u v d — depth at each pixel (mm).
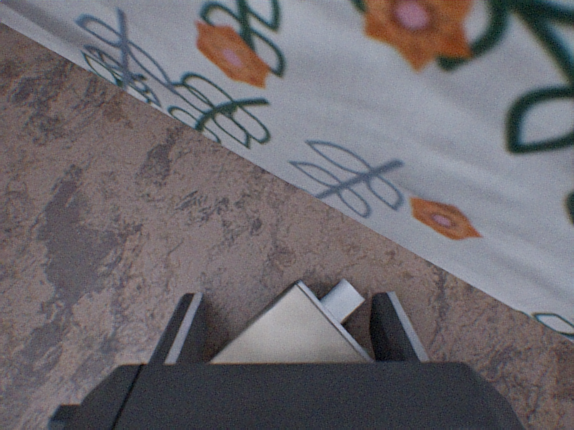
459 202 141
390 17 91
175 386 110
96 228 204
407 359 136
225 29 127
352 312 179
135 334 191
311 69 122
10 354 188
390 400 106
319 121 145
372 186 166
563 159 100
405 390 109
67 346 189
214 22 127
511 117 97
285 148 179
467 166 122
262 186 211
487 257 166
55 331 191
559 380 189
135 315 193
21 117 219
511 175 115
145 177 211
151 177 211
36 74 226
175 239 203
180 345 143
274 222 206
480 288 198
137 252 201
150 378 112
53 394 184
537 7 72
